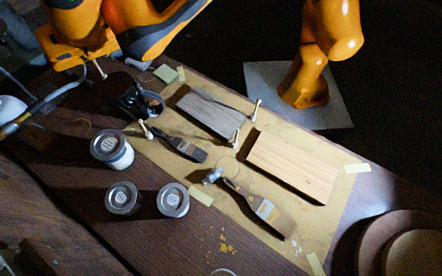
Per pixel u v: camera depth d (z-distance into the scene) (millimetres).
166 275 517
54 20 344
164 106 754
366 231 519
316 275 511
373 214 573
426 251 479
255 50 2091
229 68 1986
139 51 396
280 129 701
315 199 579
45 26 431
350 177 621
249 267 522
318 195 581
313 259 526
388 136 1621
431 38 2120
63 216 544
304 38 733
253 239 550
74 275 344
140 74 829
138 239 556
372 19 2277
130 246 548
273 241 547
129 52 401
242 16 2348
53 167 655
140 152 672
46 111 751
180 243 549
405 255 476
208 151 669
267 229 560
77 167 653
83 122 730
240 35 2200
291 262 525
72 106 763
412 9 2344
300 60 769
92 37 420
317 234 552
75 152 677
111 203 531
